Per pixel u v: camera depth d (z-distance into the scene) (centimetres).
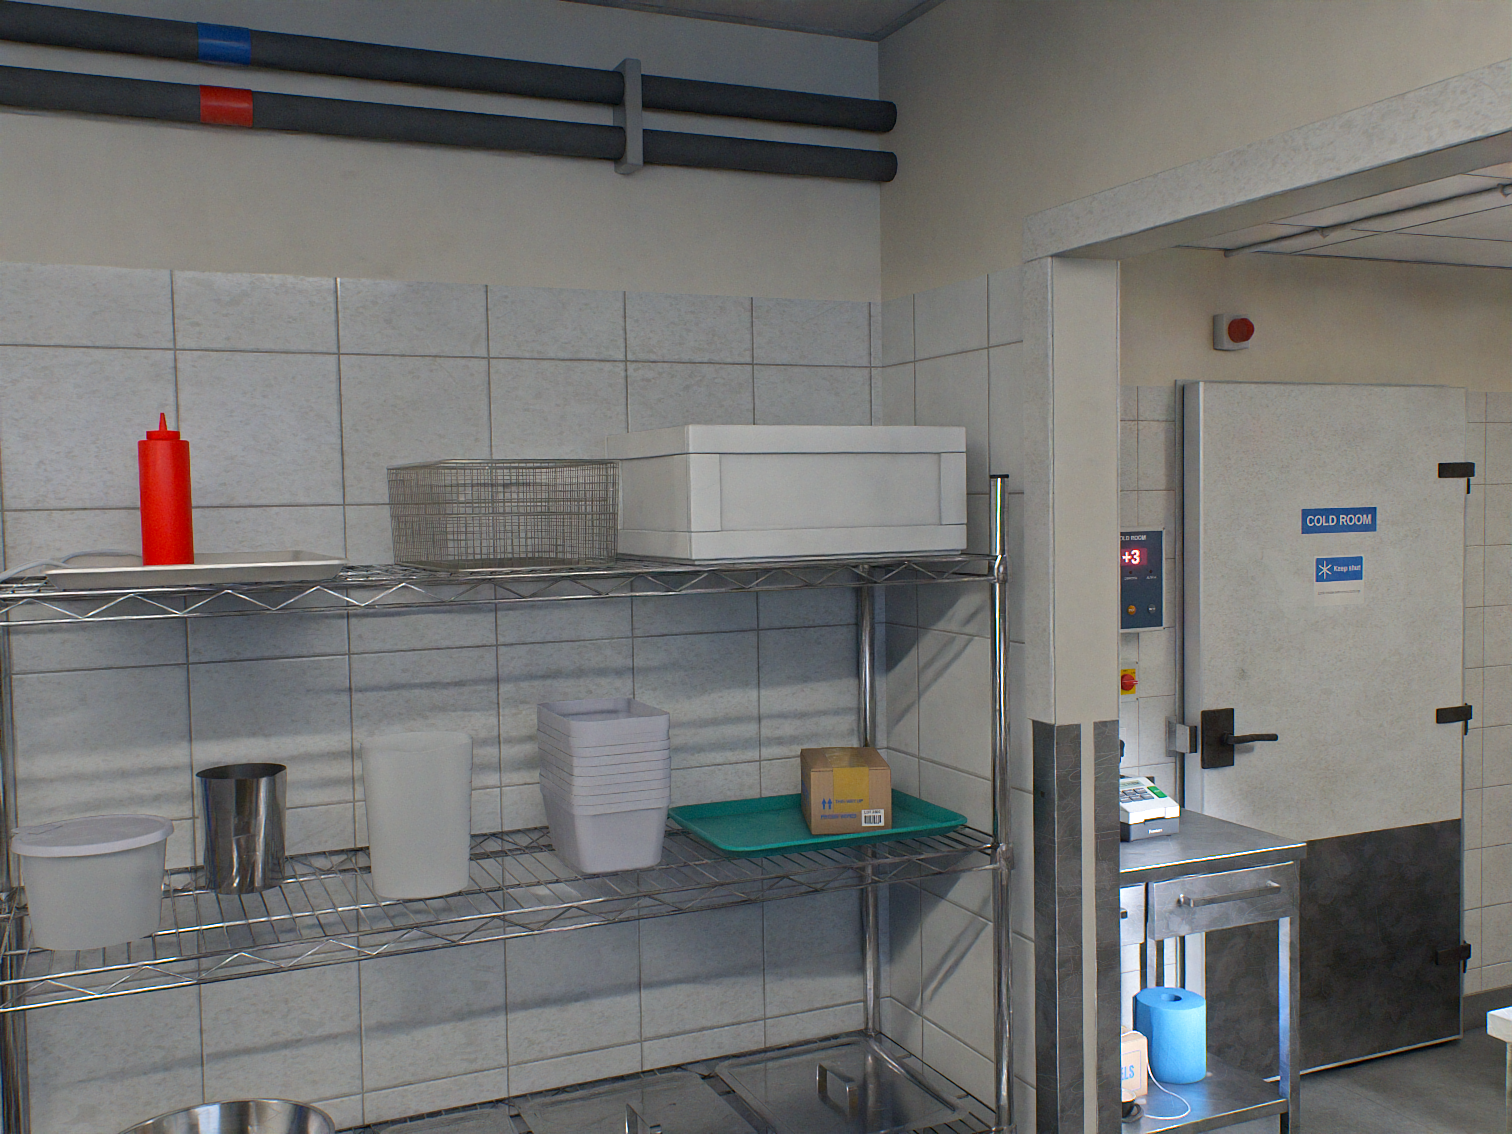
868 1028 225.4
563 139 196.0
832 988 225.1
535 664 203.2
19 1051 176.6
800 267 217.4
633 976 211.3
